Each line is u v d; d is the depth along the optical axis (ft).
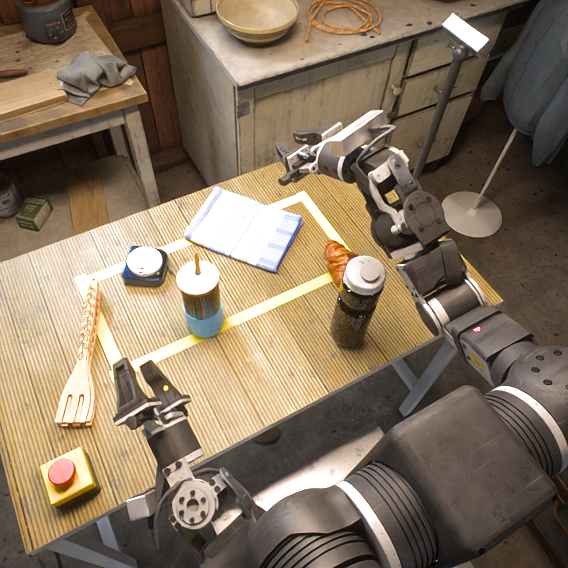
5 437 2.977
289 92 5.044
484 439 1.477
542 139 5.403
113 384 3.178
